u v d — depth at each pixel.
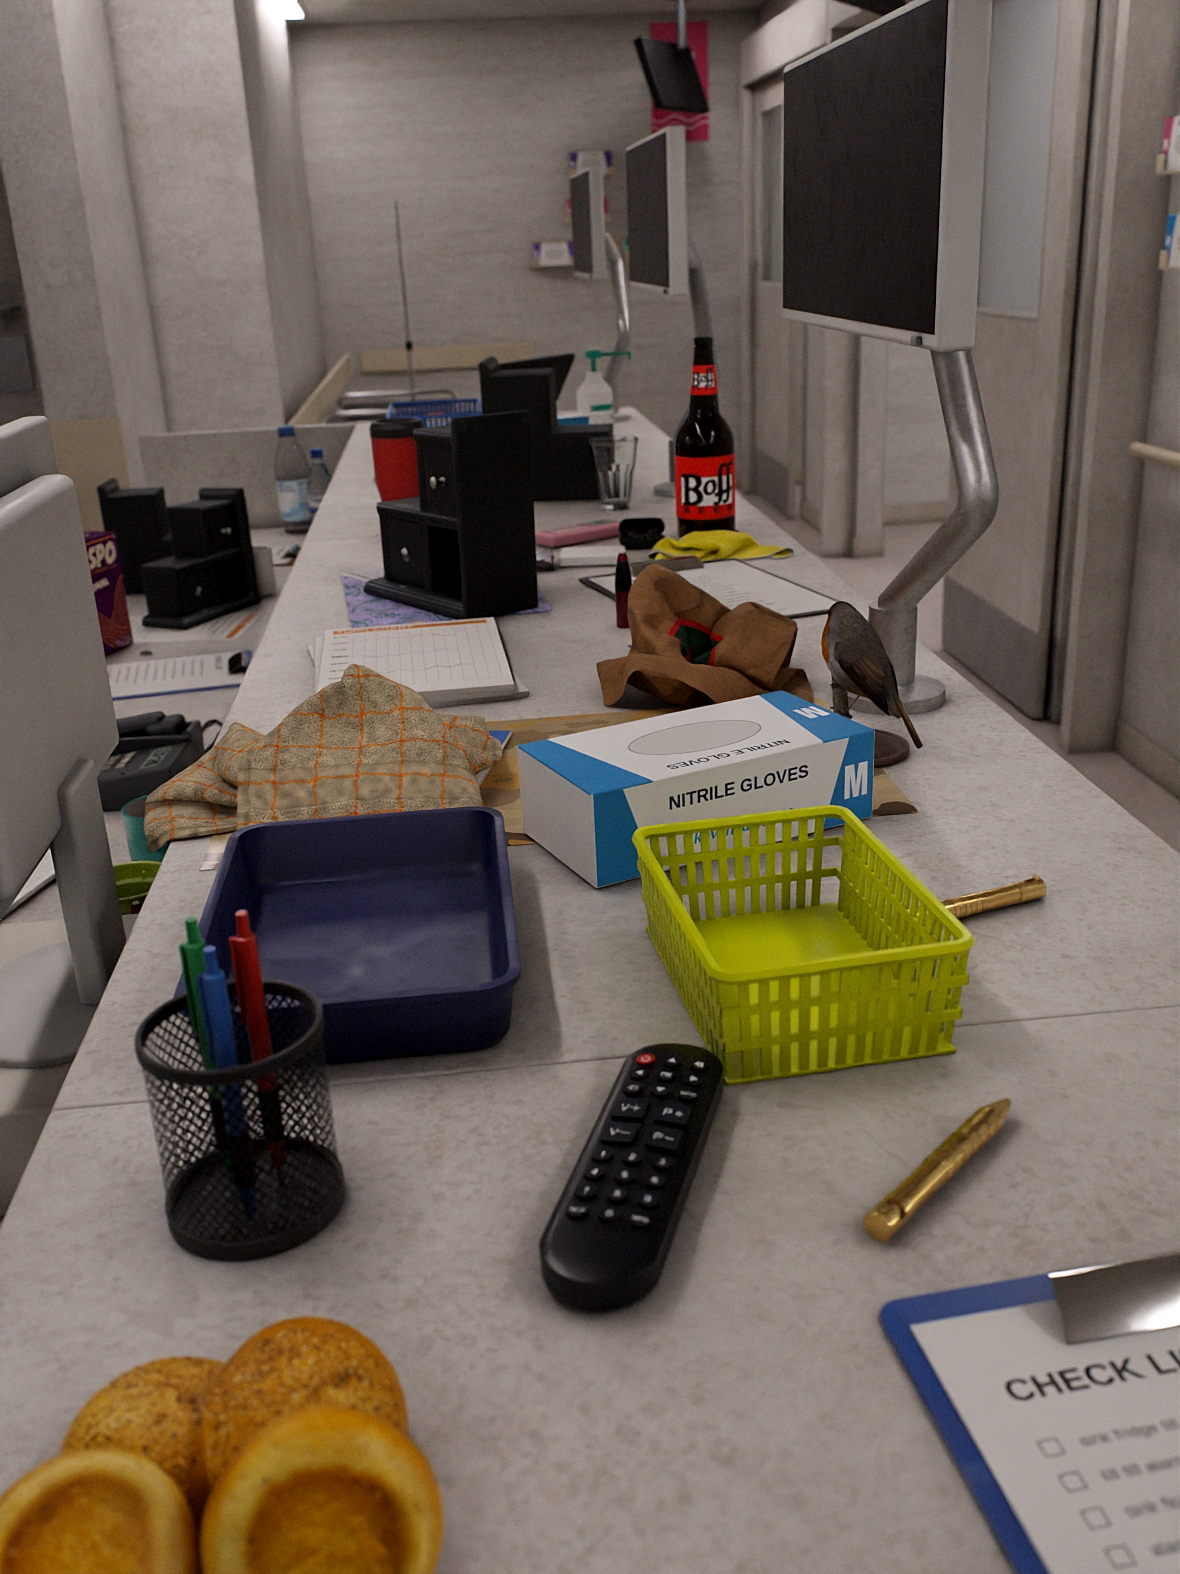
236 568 2.893
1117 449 3.851
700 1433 0.529
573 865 0.998
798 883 0.924
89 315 3.974
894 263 1.068
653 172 2.180
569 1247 0.599
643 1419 0.537
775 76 7.222
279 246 6.249
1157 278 3.699
